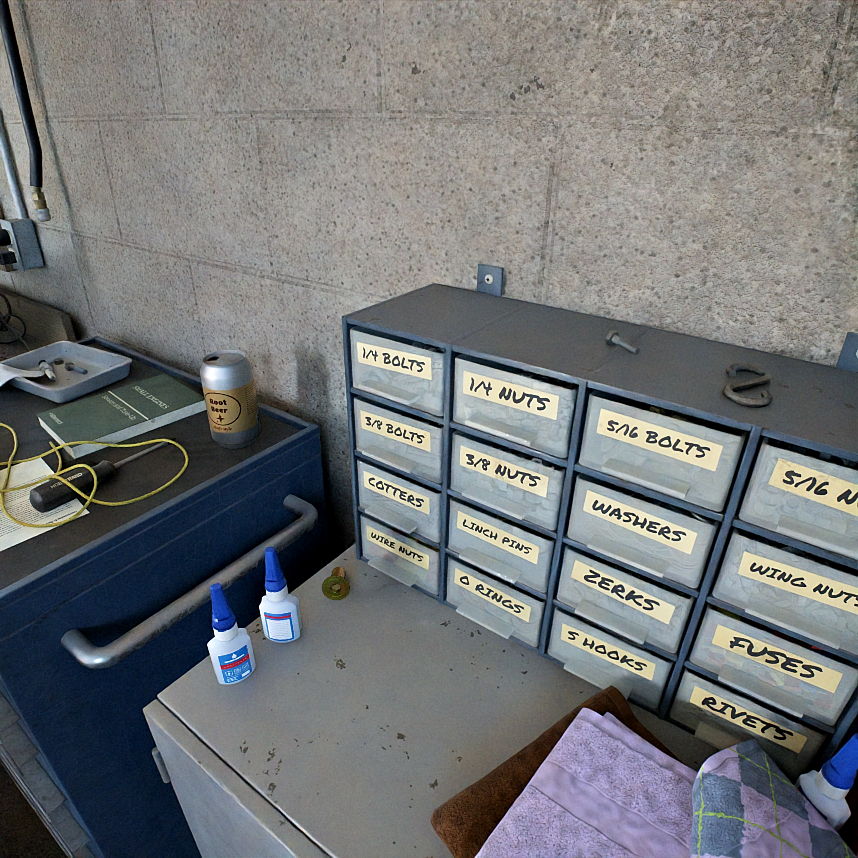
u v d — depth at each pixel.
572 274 0.556
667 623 0.460
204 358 0.751
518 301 0.593
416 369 0.516
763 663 0.422
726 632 0.431
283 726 0.498
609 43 0.460
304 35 0.629
